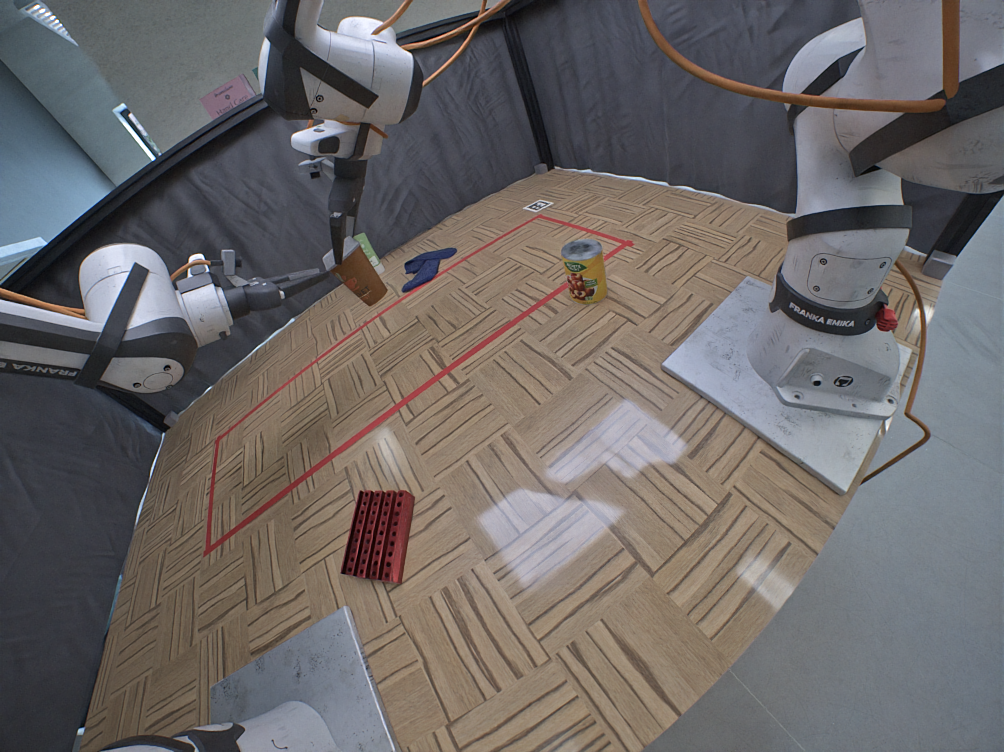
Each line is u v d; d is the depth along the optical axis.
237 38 0.821
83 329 0.174
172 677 0.327
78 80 1.951
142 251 0.251
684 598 0.264
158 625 0.398
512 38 0.846
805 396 0.324
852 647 0.549
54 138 1.903
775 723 0.520
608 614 0.280
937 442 0.737
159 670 0.339
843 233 0.209
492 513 0.402
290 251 0.938
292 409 0.695
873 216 0.188
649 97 0.704
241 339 0.978
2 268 2.229
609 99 0.806
